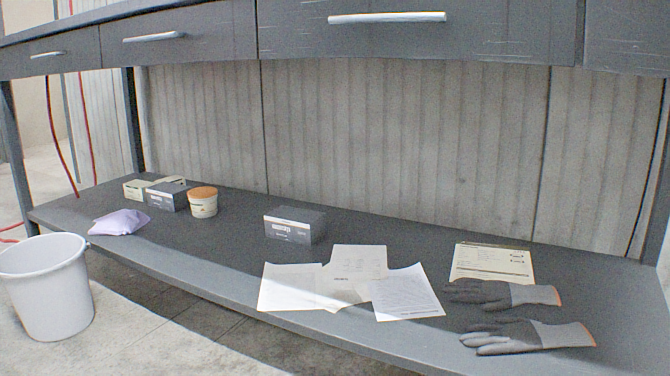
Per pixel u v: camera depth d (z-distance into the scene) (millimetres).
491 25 523
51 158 3207
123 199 1615
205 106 1754
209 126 1775
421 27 570
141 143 1959
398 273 1056
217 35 746
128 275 1432
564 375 675
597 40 466
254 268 1094
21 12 3363
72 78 2235
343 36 630
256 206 1523
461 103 1245
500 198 1269
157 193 1496
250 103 1632
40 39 1077
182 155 1913
